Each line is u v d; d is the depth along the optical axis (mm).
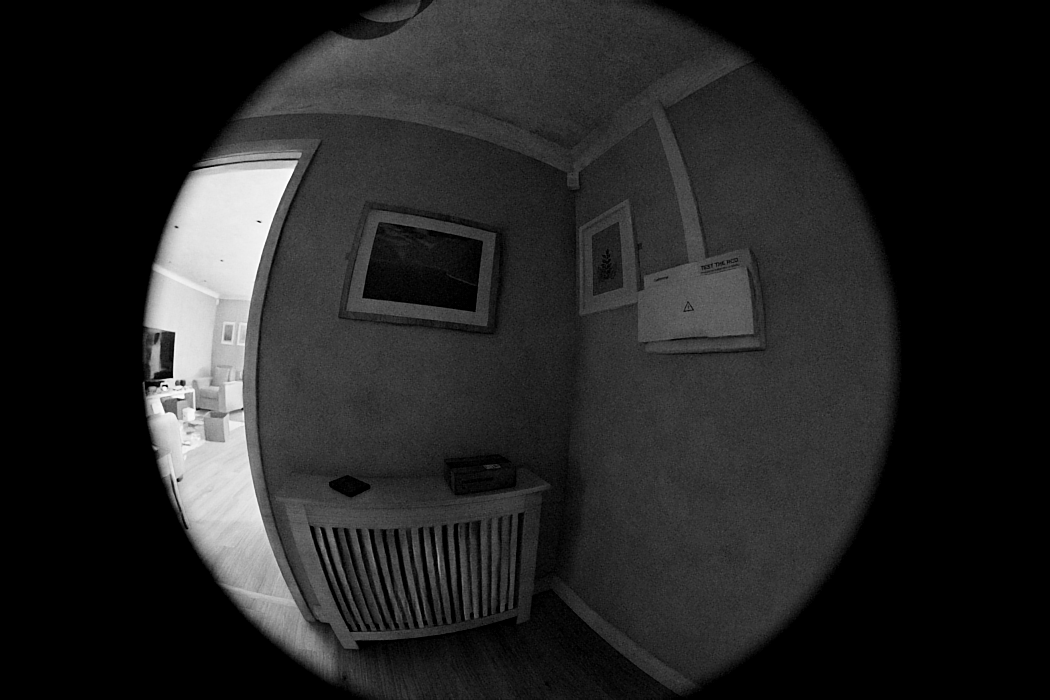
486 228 958
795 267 384
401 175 810
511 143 1033
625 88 654
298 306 654
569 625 799
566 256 1171
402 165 809
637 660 503
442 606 712
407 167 819
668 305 633
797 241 367
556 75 644
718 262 531
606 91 693
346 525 561
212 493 881
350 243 737
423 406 862
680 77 504
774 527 355
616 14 310
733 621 322
